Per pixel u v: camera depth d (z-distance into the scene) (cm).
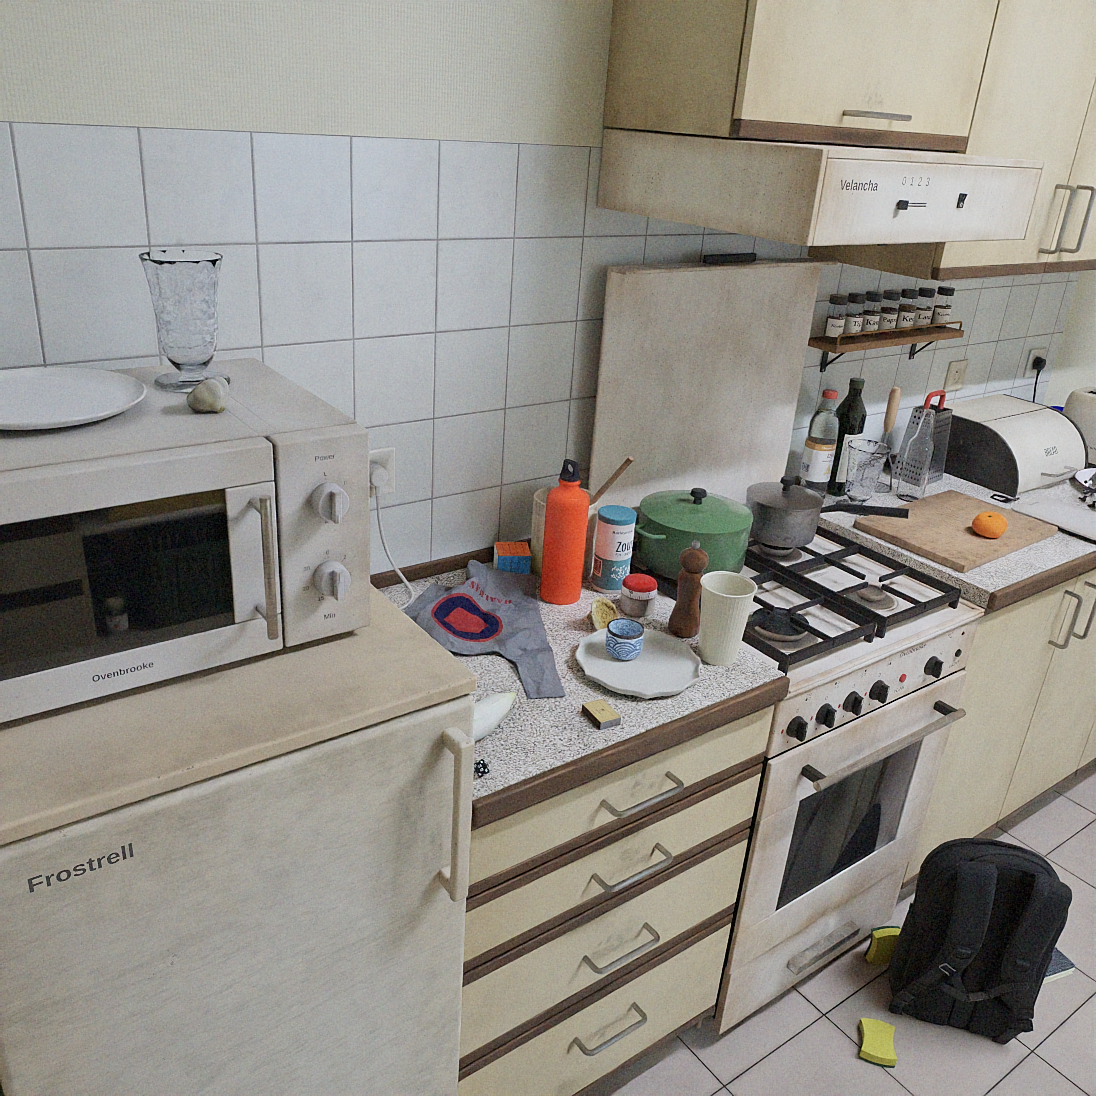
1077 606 210.7
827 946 201.4
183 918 100.9
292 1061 119.0
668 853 150.9
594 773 133.3
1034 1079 192.6
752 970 189.4
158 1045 105.4
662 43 151.0
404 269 154.2
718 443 206.5
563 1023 157.0
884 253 193.3
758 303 197.6
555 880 140.9
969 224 157.7
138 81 122.6
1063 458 250.8
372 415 160.7
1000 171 157.3
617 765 135.8
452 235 156.9
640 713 142.7
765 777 164.9
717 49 142.5
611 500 193.8
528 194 162.4
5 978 91.1
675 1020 179.8
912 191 145.9
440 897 123.8
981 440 243.5
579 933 149.9
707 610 153.3
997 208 160.6
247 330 142.9
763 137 145.7
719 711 145.8
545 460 186.6
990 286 255.3
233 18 126.3
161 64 123.4
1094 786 282.8
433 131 148.4
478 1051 145.6
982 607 191.5
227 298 139.5
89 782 91.7
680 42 148.0
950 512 221.8
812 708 165.3
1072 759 259.2
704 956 177.0
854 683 170.7
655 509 186.4
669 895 161.5
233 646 109.1
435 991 130.5
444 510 176.8
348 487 110.2
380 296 153.5
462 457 174.7
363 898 115.6
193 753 96.7
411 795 113.9
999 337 267.5
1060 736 246.6
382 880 116.4
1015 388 283.3
